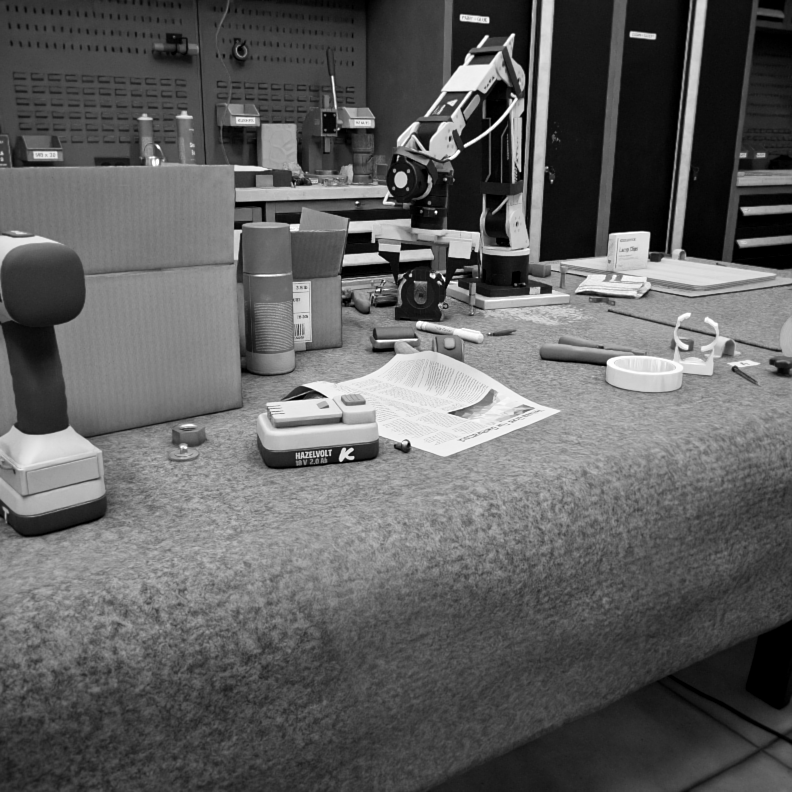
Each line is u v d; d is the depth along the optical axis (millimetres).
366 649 710
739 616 1034
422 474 833
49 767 584
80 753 593
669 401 1074
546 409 1035
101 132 2881
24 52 2702
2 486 708
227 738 654
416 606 726
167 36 2913
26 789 581
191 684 622
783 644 1758
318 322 1301
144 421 957
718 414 1026
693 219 3778
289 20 3125
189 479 815
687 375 1193
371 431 859
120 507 752
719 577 963
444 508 763
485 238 1705
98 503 722
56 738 580
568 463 861
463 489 795
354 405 870
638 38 3349
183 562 653
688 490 908
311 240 1229
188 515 738
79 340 892
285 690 671
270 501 768
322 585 678
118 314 910
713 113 3677
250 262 1129
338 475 829
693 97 3557
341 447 852
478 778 1559
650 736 1673
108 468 840
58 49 2750
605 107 3354
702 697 1792
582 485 841
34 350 679
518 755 1618
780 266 4196
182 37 2868
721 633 1023
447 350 1091
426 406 1039
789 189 4081
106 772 606
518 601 789
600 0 3204
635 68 3379
